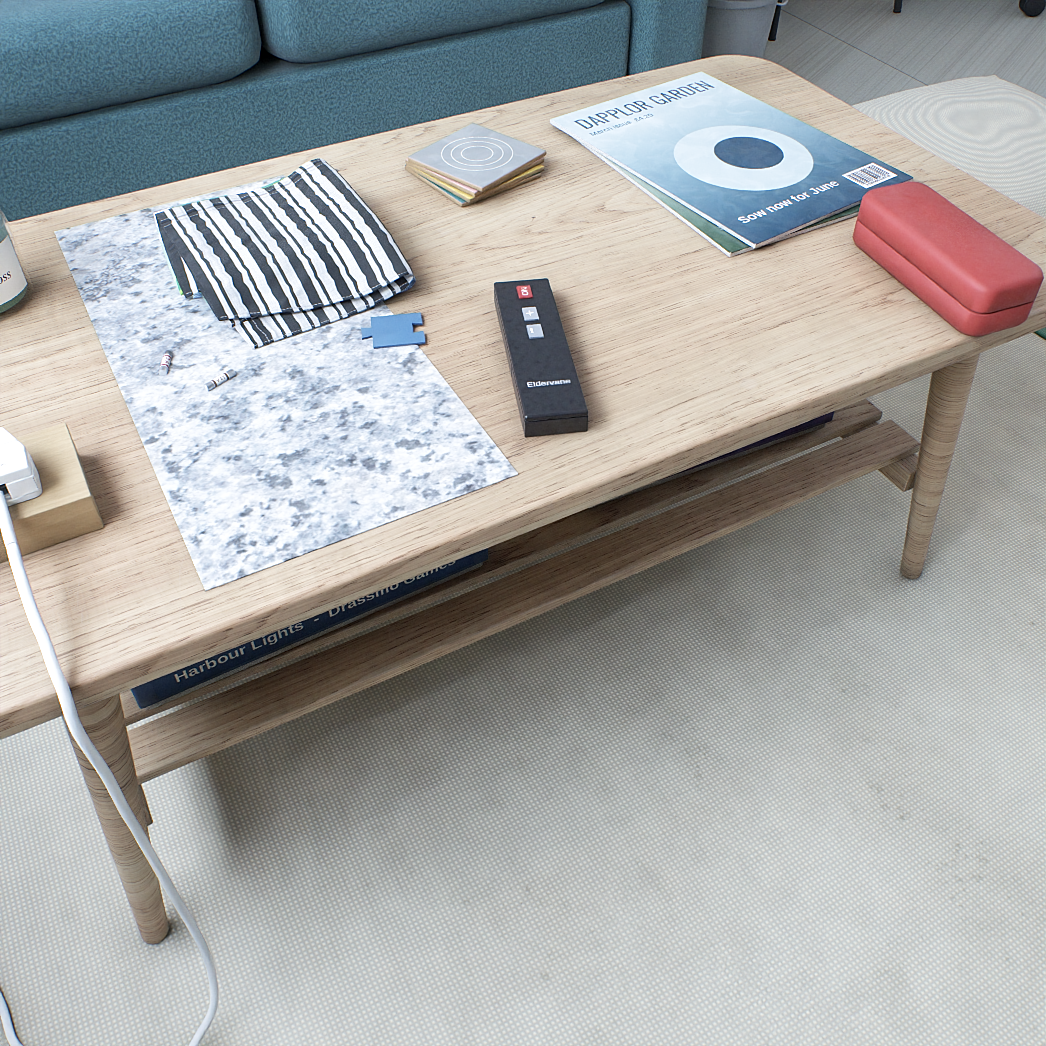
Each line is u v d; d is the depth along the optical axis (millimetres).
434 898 921
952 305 806
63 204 1401
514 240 906
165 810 980
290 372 772
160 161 1428
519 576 963
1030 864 943
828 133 1054
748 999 860
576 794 993
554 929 901
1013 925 903
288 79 1444
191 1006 854
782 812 980
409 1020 848
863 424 1127
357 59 1479
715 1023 846
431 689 1078
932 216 843
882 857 948
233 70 1391
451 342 801
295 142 1507
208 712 857
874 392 789
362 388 759
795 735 1040
